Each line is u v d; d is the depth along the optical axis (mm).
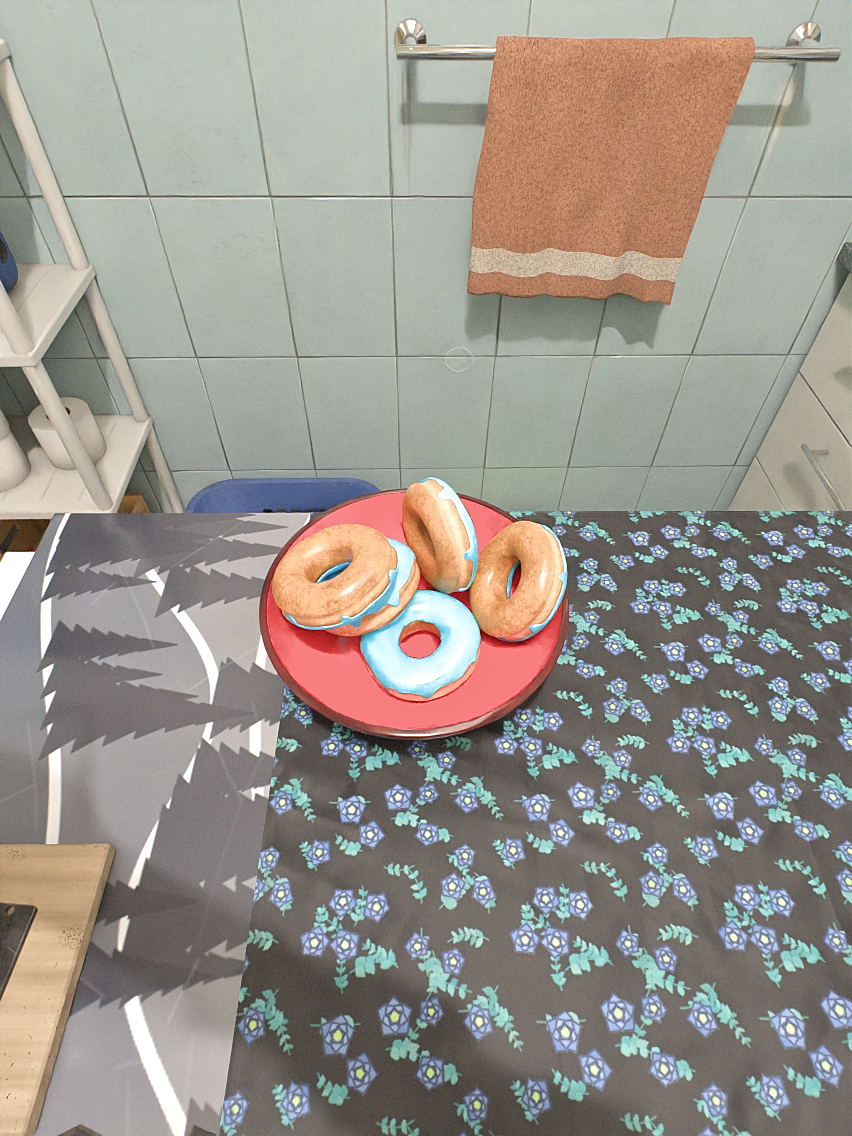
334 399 1395
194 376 1342
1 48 905
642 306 1249
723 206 1113
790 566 624
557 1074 372
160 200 1083
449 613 518
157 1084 368
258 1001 393
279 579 481
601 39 869
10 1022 375
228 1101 363
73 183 1060
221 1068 373
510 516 559
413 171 1059
